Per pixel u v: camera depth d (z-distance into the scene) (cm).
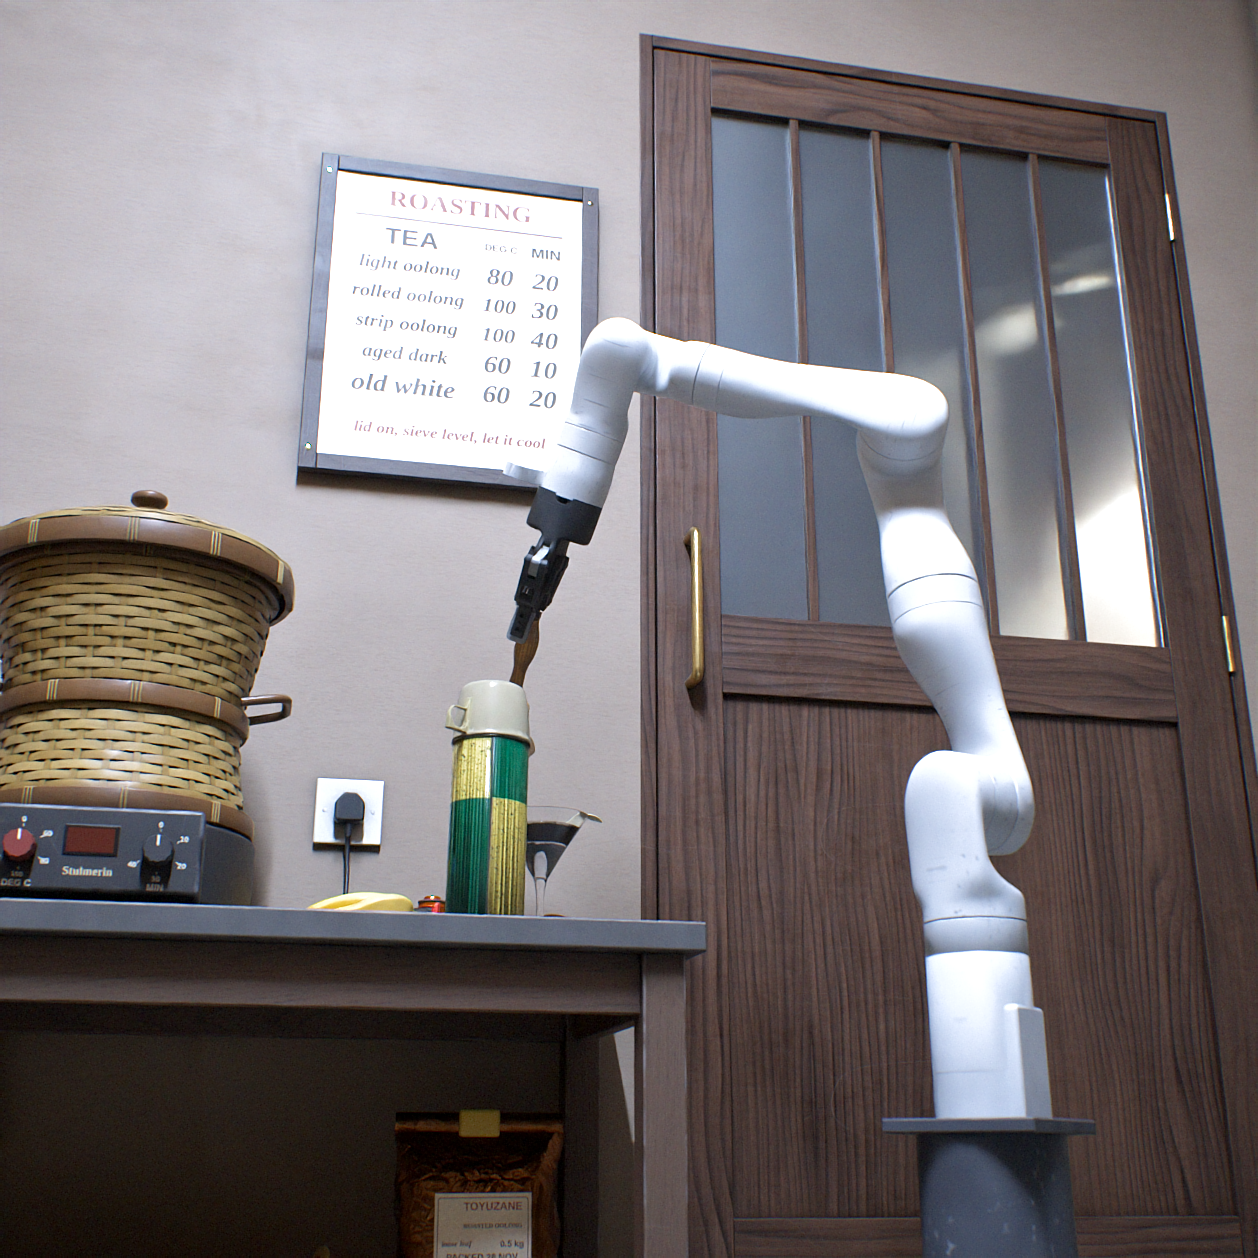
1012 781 145.1
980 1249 128.6
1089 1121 137.8
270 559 175.6
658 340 173.8
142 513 166.4
